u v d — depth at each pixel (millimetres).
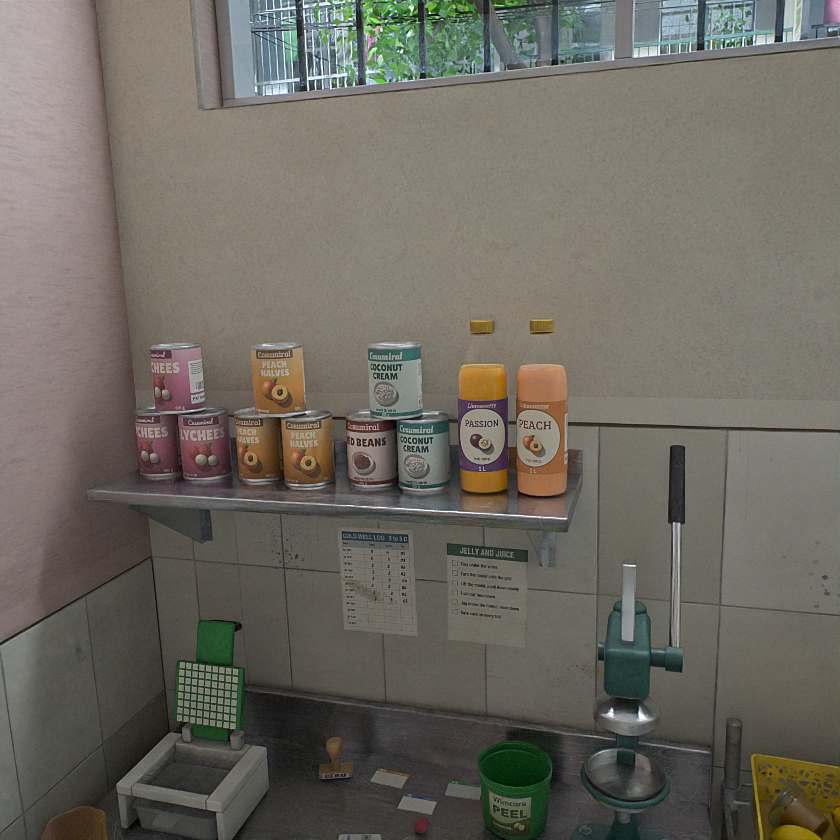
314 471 1282
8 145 1229
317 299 1400
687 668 1339
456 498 1196
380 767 1466
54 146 1323
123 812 1310
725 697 1330
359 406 1416
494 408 1185
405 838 1281
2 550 1238
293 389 1286
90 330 1420
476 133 1267
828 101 1120
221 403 1496
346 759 1493
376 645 1503
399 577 1460
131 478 1376
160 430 1368
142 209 1464
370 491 1249
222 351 1475
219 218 1424
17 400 1260
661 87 1178
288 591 1536
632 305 1250
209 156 1406
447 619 1449
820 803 1232
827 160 1135
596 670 1388
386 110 1301
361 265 1365
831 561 1239
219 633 1398
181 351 1327
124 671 1538
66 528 1373
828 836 1184
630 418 1284
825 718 1289
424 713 1462
